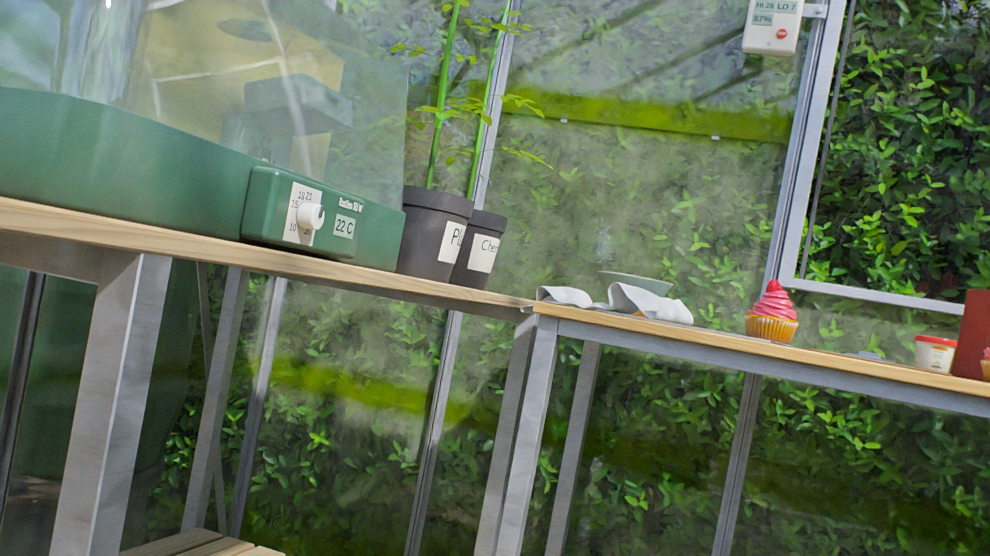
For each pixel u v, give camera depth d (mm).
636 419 1767
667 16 1784
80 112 566
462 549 1902
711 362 1112
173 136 636
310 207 759
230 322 1544
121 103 1239
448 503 1903
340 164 2034
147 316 518
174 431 2158
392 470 1957
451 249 1144
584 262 1861
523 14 1904
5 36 1484
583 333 1165
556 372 1850
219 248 569
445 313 1922
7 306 1489
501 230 1298
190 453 2127
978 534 1600
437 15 1950
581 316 1149
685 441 1751
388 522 1956
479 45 1943
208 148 676
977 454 1594
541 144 1884
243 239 742
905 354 1644
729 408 1725
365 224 950
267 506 2042
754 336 1116
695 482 1764
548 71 1888
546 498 1804
